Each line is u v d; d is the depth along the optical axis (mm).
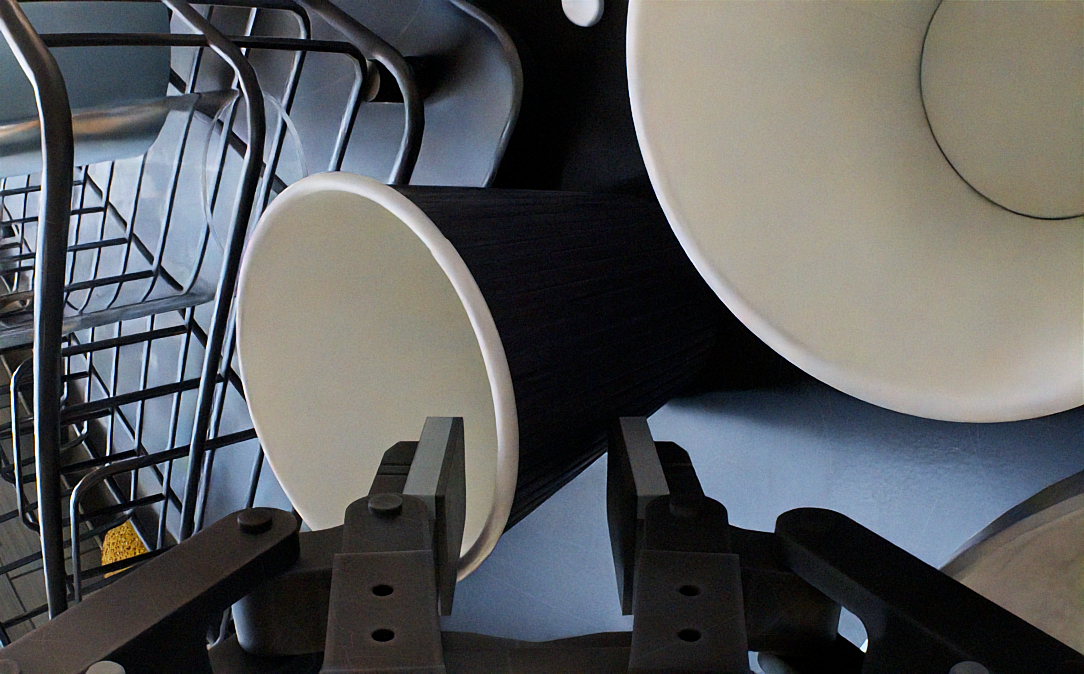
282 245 177
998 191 157
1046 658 86
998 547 113
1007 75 150
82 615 95
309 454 191
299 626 120
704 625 91
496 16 229
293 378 194
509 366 141
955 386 93
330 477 191
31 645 87
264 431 187
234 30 313
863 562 112
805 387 202
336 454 195
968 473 179
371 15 263
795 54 130
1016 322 107
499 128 239
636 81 108
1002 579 155
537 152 238
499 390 136
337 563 103
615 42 214
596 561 256
